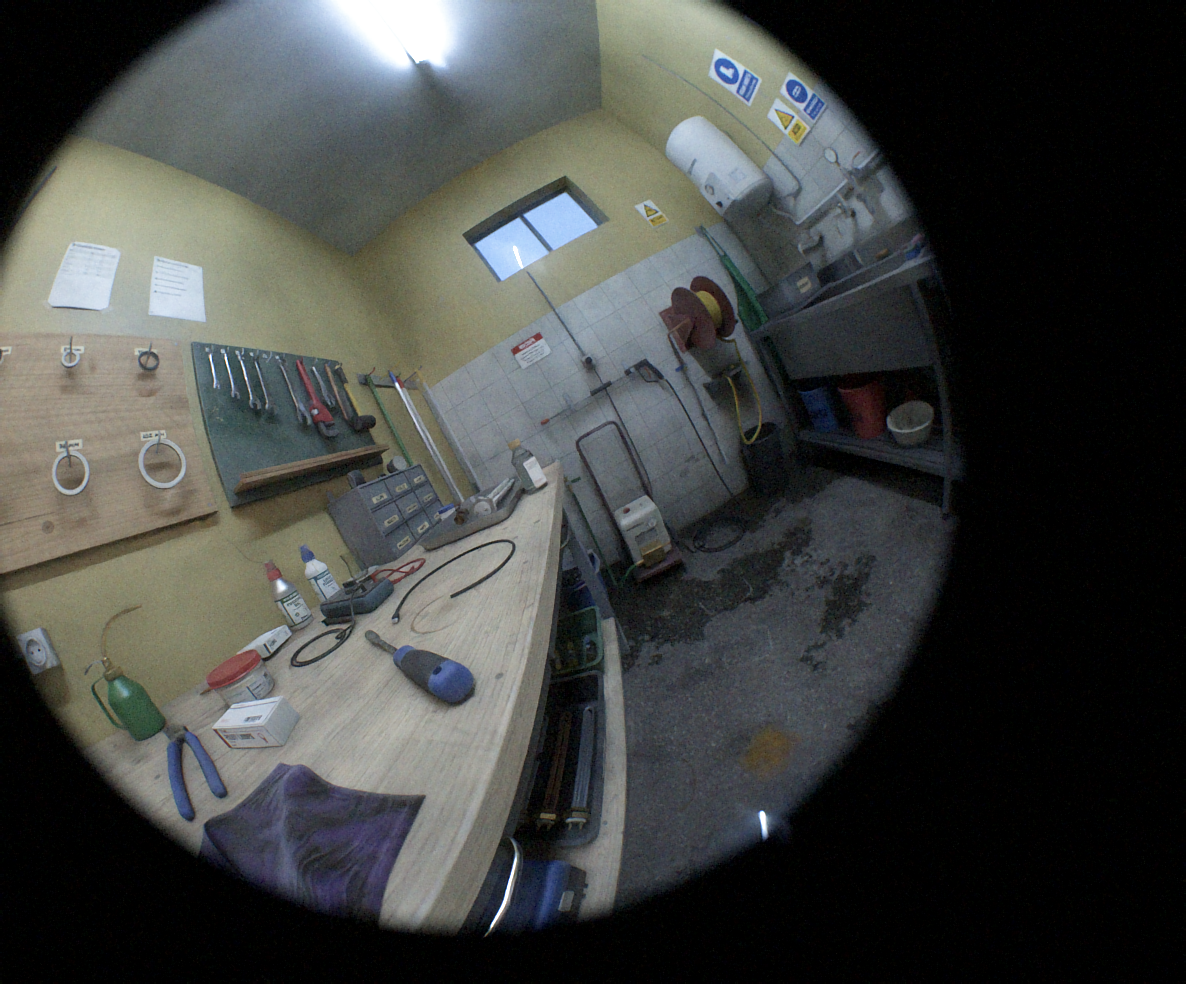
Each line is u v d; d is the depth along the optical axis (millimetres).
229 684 195
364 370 1470
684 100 634
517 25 523
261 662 259
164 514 391
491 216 1707
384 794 79
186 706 186
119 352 368
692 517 1462
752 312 1188
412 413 1482
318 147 1021
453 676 160
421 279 1903
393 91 858
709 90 436
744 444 1176
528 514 582
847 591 311
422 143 1321
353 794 79
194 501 473
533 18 465
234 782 70
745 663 473
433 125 1202
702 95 503
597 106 1242
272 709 154
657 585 1189
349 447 1068
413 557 717
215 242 790
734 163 611
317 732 149
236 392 678
